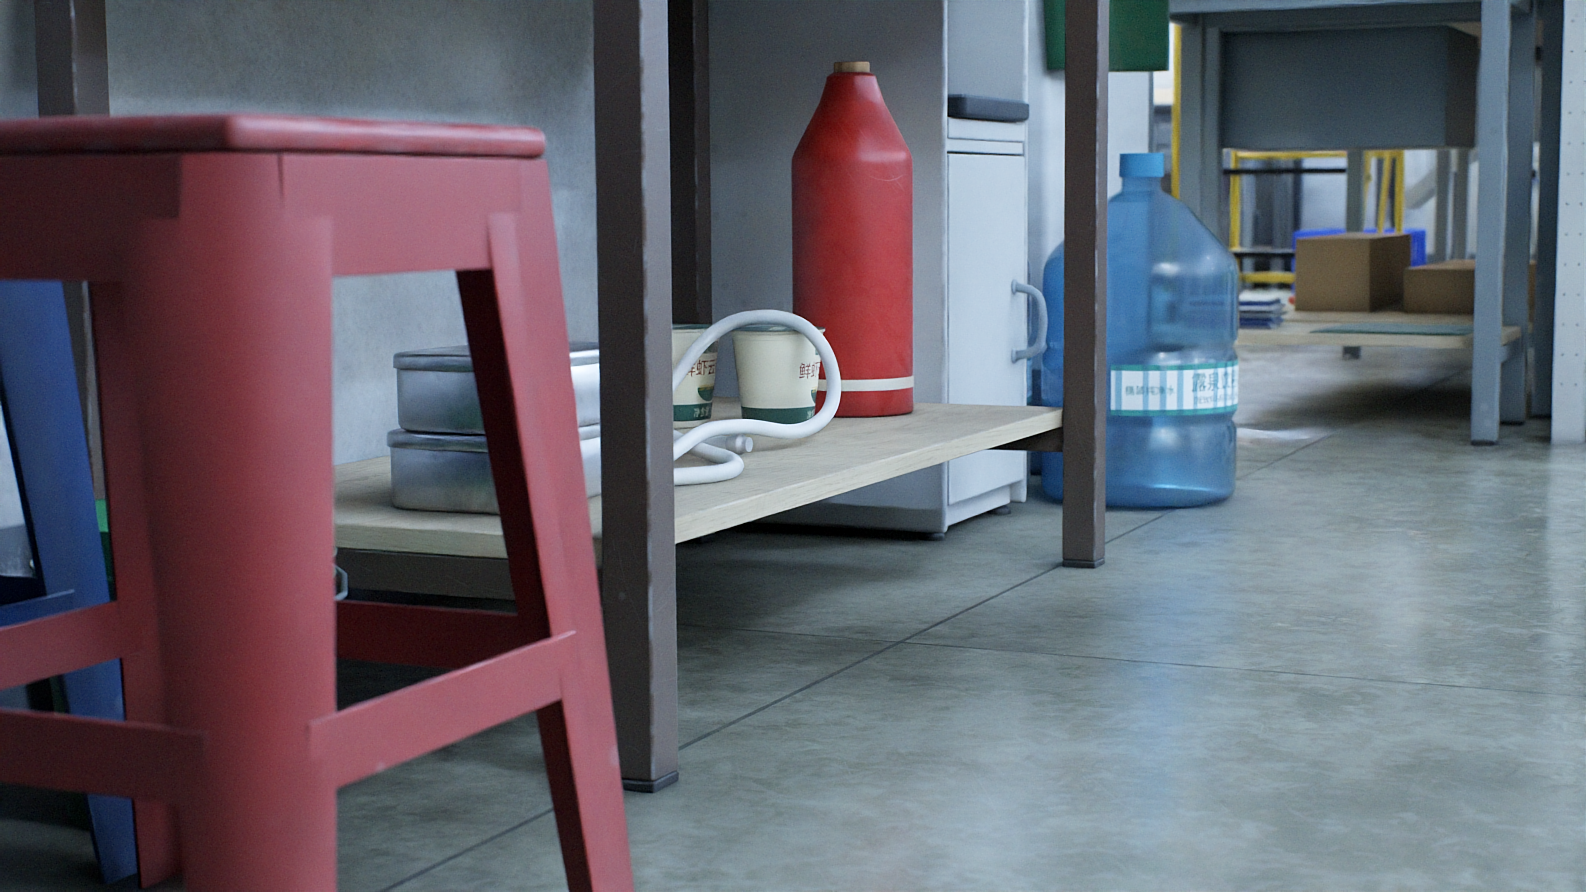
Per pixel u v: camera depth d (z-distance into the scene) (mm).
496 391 1274
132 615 1365
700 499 1827
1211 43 4416
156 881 1414
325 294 1054
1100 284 2547
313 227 1047
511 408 1204
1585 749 1722
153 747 1028
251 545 1002
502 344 1197
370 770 1076
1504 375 4115
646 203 1570
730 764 1698
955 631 2210
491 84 2464
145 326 1022
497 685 1176
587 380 1801
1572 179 3766
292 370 1030
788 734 1791
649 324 1581
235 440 1004
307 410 1039
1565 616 2263
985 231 2856
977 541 2786
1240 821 1532
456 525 1692
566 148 2614
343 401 2242
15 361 1354
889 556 2675
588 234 2668
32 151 1046
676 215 2746
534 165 1226
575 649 1248
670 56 2726
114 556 1346
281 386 1022
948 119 2724
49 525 1376
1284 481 3344
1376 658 2066
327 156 1055
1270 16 4228
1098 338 2549
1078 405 2560
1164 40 3457
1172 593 2411
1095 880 1403
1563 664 2033
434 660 1324
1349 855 1452
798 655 2100
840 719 1841
